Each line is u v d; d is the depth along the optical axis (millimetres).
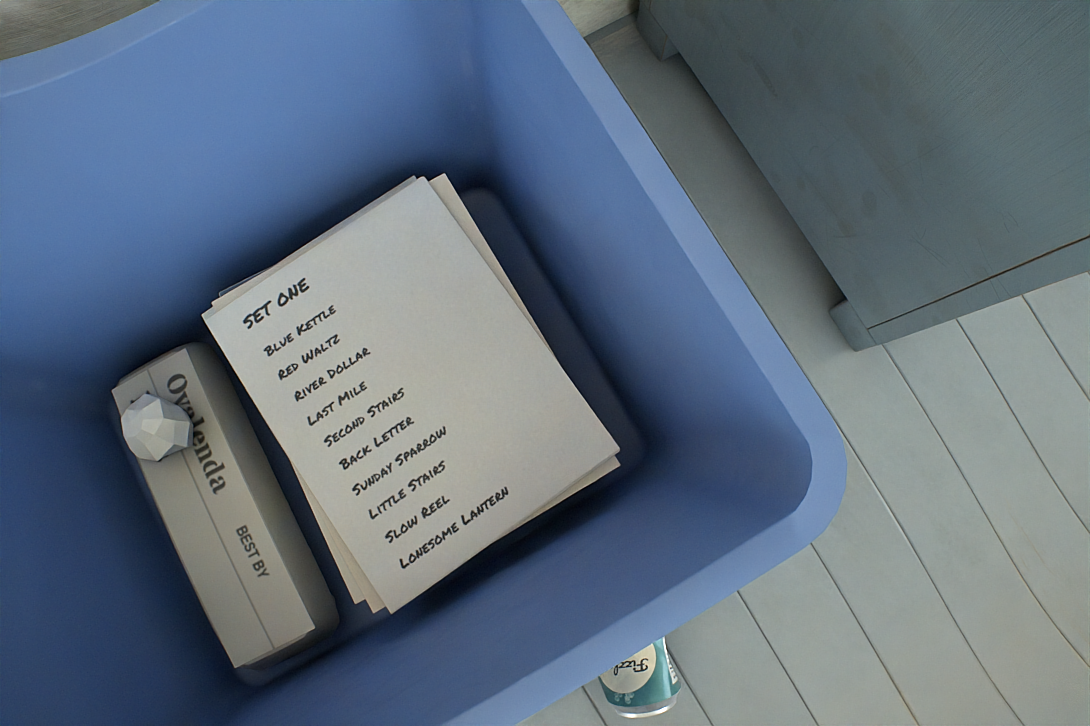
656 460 563
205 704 522
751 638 592
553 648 291
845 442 620
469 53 457
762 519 301
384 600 482
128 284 494
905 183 434
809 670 587
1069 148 303
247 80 389
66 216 398
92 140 361
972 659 588
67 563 478
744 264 646
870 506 611
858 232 517
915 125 394
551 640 303
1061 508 609
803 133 513
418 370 509
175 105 373
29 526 468
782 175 577
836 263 574
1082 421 623
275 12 356
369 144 510
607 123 316
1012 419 623
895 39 368
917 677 585
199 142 411
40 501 487
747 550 286
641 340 451
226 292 522
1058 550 603
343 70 427
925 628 593
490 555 596
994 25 304
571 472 497
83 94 334
